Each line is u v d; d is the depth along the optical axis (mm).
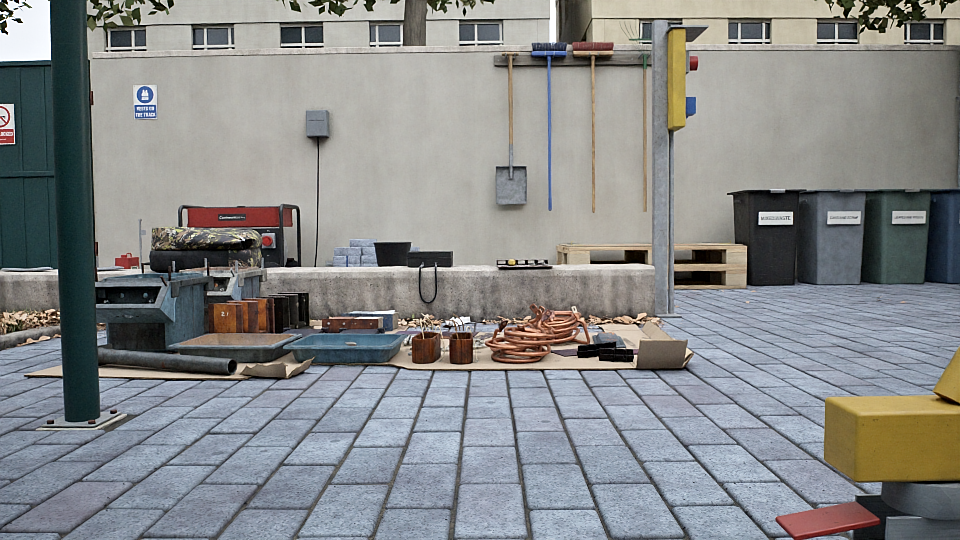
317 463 1255
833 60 5593
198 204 5665
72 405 1503
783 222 5005
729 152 5633
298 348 2163
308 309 2972
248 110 5625
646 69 5601
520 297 3201
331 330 2725
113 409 1589
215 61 5605
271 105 5623
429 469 1216
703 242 5380
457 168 5645
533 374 2015
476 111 5621
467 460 1261
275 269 3340
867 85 5603
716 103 5613
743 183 5646
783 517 630
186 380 1986
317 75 5610
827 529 595
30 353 2428
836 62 5594
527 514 1030
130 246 5684
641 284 3197
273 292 3206
